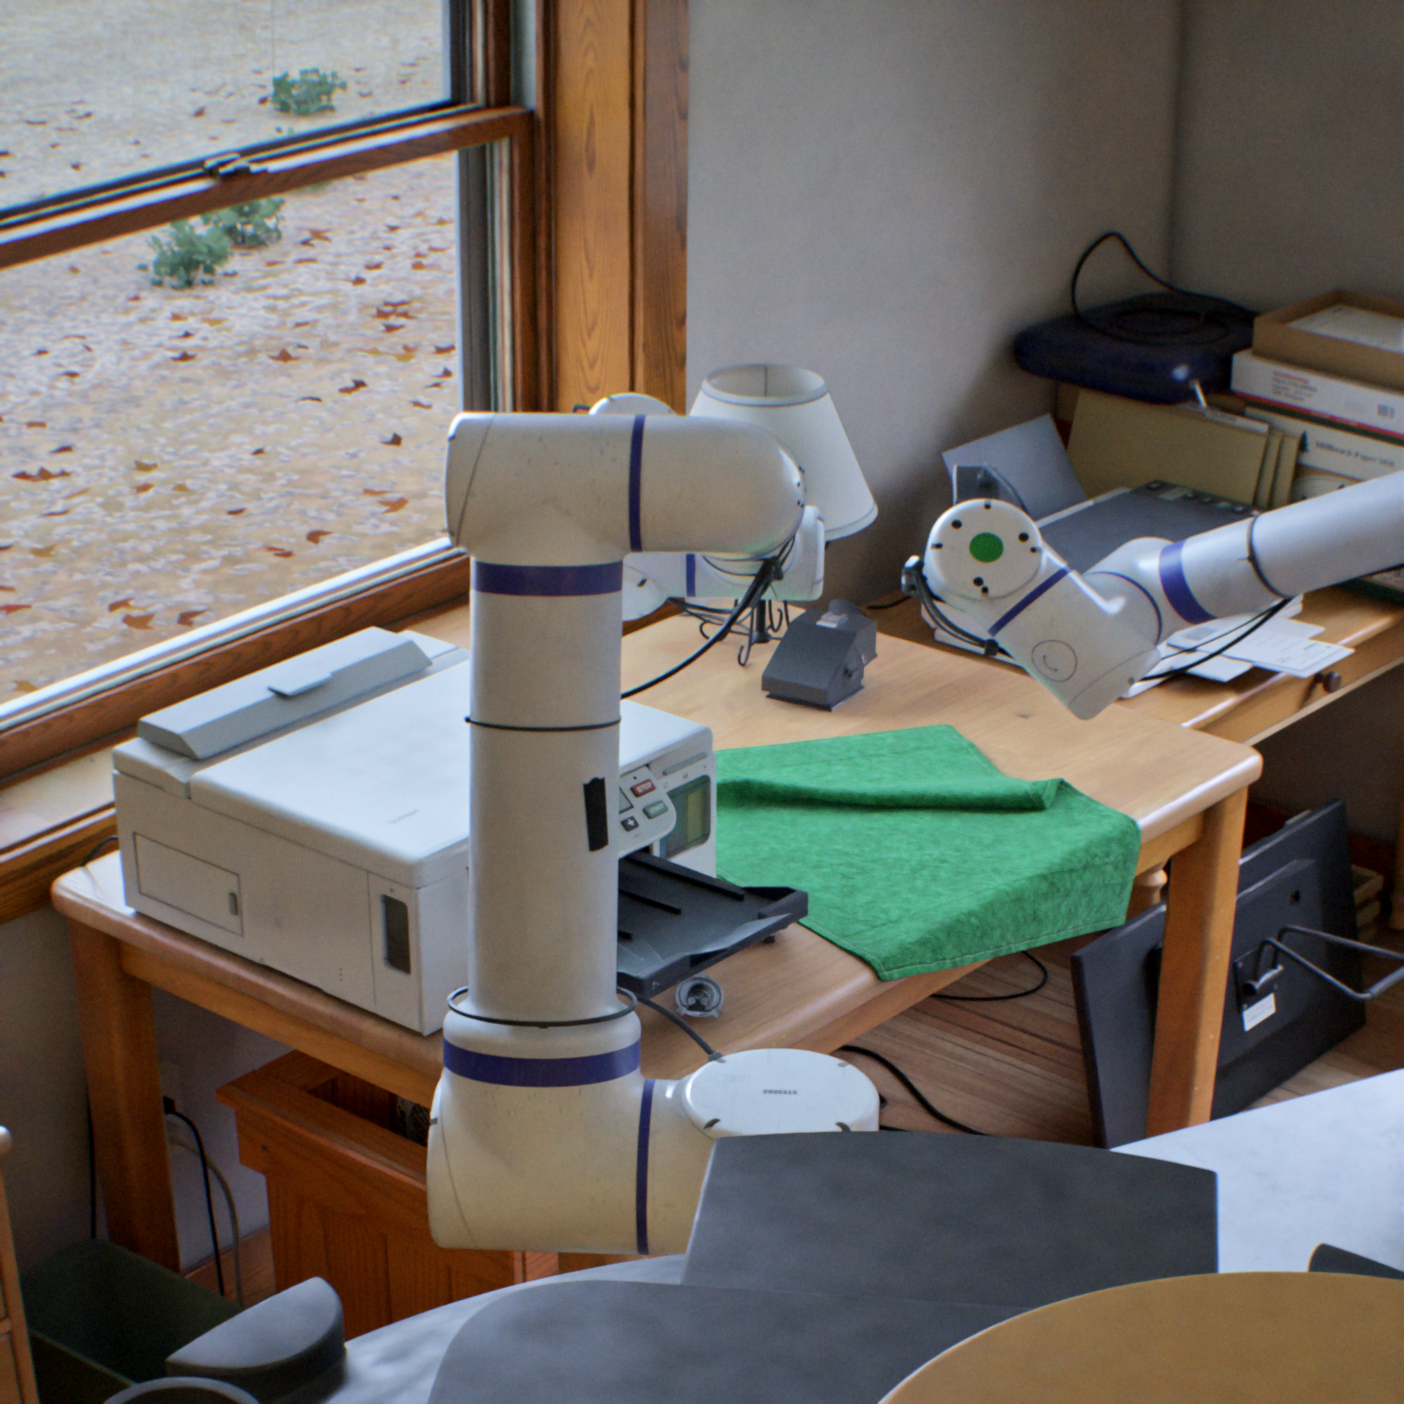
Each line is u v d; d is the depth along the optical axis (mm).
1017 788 3292
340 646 3138
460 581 3733
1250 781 3434
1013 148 4005
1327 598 4134
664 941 2857
